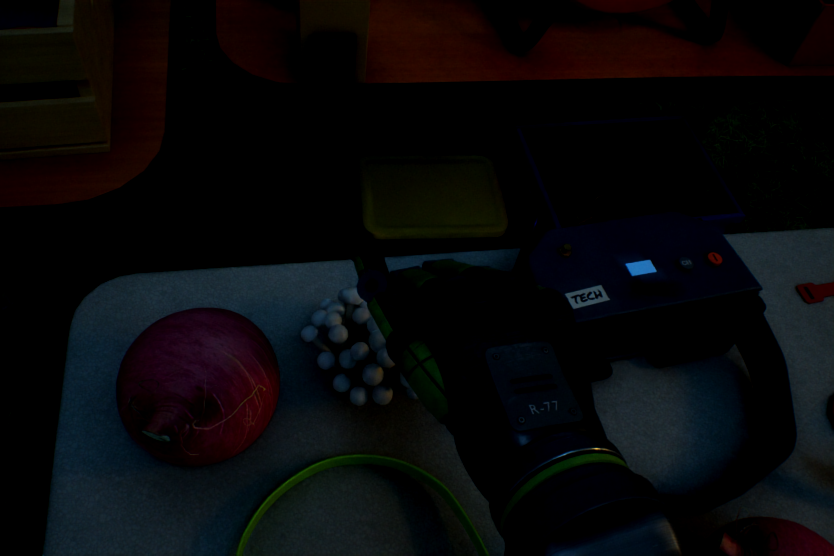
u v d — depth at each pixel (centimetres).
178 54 71.7
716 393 54.3
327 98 70.4
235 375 41.1
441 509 46.6
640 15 84.0
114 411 48.0
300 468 47.1
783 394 50.8
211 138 167.0
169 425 39.7
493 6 79.5
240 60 70.9
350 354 45.1
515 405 29.2
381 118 177.9
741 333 53.0
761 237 64.6
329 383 51.0
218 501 45.3
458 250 145.4
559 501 25.4
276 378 44.3
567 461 26.9
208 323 42.3
